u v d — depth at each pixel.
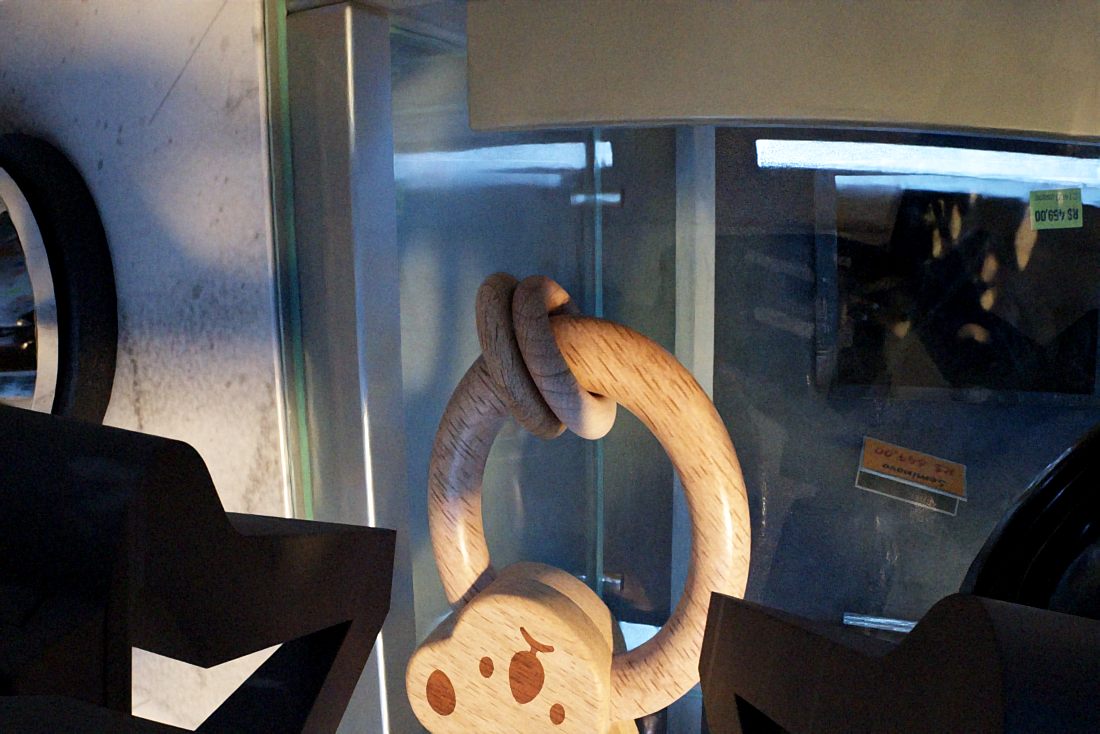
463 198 0.301
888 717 0.075
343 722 0.248
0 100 0.233
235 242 0.212
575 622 0.183
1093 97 0.140
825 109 0.161
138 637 0.075
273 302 0.213
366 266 0.212
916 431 0.572
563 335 0.166
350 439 0.223
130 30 0.209
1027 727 0.058
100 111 0.219
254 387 0.221
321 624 0.106
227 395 0.225
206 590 0.074
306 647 0.114
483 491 0.338
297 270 0.217
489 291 0.165
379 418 0.225
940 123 0.153
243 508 0.232
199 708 0.259
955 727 0.064
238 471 0.230
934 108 0.152
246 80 0.199
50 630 0.054
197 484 0.070
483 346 0.163
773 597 0.642
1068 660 0.060
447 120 0.285
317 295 0.216
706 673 0.130
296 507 0.229
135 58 0.210
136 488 0.061
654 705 0.182
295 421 0.226
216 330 0.221
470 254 0.310
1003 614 0.062
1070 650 0.060
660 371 0.161
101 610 0.058
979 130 0.151
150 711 0.269
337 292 0.213
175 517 0.067
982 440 0.555
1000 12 0.143
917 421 0.570
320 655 0.113
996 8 0.143
